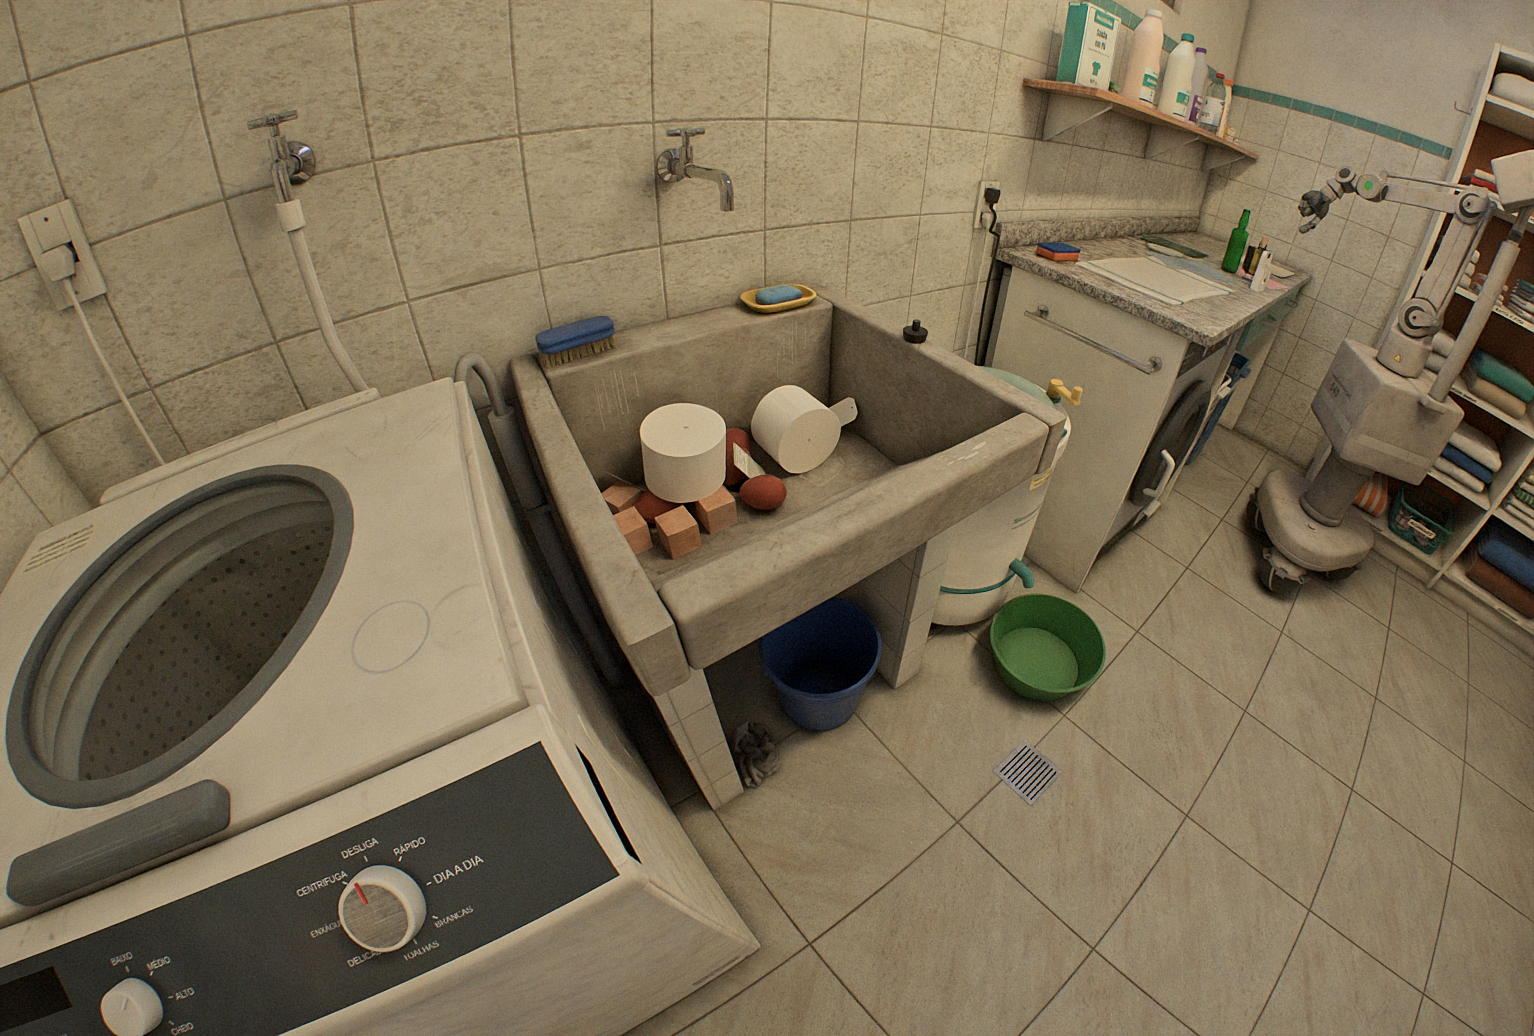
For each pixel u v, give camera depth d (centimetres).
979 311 149.6
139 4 17.8
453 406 49.5
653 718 111.6
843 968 73.1
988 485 66.3
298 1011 10.8
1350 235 181.6
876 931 79.6
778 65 77.2
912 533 59.1
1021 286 137.3
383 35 39.8
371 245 51.1
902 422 96.2
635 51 62.1
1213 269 161.3
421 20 41.9
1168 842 94.7
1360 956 65.1
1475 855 76.4
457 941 17.5
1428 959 59.5
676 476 75.8
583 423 77.0
